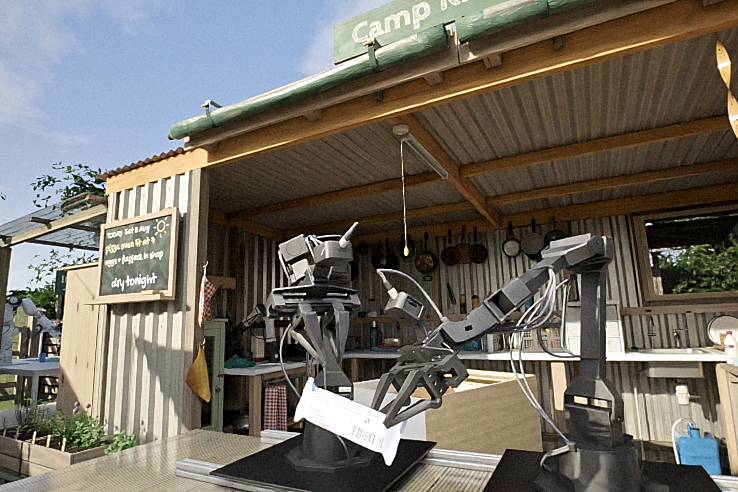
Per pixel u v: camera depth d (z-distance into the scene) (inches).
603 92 76.05
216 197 130.91
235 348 126.26
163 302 93.89
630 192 133.41
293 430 161.43
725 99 77.64
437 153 92.63
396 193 130.89
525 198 128.09
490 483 30.07
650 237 132.27
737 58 65.80
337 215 154.33
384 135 91.09
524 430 85.33
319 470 33.63
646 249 132.00
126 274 97.19
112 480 36.44
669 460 123.71
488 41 60.18
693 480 28.76
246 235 154.24
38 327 174.92
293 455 36.90
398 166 109.30
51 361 182.00
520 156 101.01
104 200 109.98
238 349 127.10
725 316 109.99
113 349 98.93
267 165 105.93
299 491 30.12
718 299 122.40
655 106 80.48
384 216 150.46
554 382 120.73
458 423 72.93
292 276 27.13
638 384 130.75
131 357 96.62
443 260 160.77
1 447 89.92
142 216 96.77
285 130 82.50
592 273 31.37
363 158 102.95
